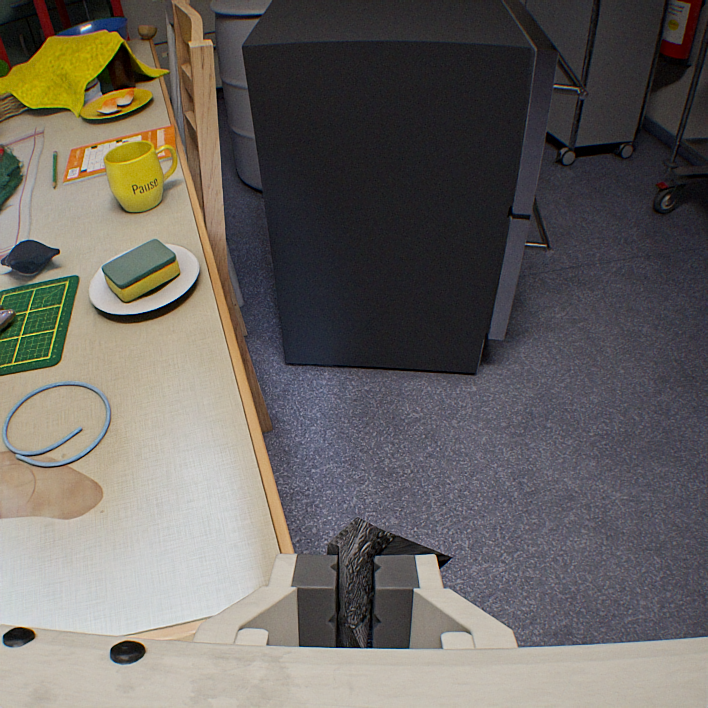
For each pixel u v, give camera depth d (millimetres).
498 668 82
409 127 1031
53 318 744
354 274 1357
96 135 1094
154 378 657
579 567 1210
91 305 752
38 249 782
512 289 1294
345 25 975
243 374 643
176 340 688
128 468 590
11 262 754
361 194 1177
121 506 565
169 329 701
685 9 1677
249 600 121
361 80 970
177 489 568
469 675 82
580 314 1649
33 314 756
